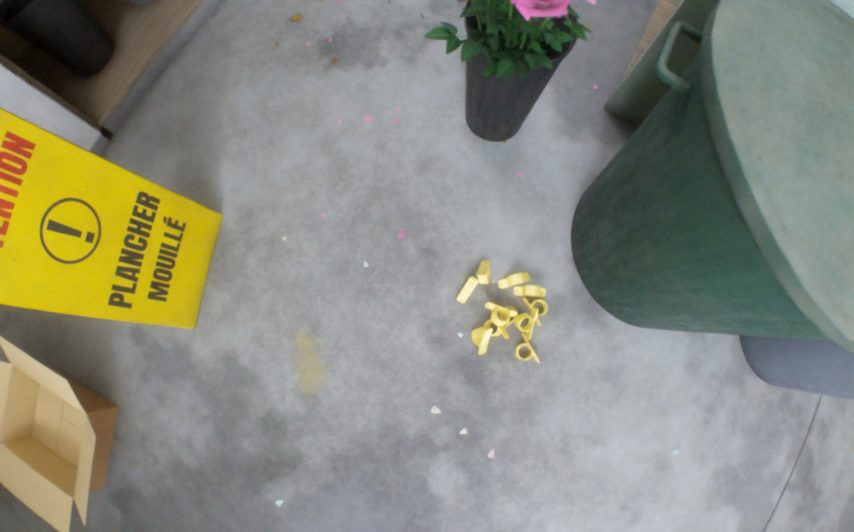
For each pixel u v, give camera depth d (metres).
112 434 0.755
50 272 0.477
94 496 0.730
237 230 0.847
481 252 0.845
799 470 0.761
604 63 0.936
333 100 0.903
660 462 0.772
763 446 0.775
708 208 0.368
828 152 0.266
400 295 0.828
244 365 0.797
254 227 0.848
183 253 0.750
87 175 0.519
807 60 0.283
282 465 0.763
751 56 0.300
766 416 0.787
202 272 0.808
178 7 0.838
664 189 0.443
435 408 0.788
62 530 0.607
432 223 0.855
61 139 0.462
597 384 0.801
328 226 0.850
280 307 0.820
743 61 0.301
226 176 0.868
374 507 0.753
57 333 0.796
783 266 0.280
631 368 0.807
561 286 0.835
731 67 0.304
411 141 0.887
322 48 0.930
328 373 0.798
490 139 0.876
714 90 0.303
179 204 0.721
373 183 0.868
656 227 0.481
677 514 0.750
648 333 0.820
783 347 0.670
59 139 0.458
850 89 0.274
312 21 0.947
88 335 0.798
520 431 0.784
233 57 0.927
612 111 0.899
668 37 0.386
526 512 0.754
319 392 0.791
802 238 0.274
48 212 0.463
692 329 0.596
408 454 0.773
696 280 0.445
